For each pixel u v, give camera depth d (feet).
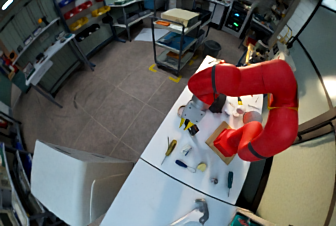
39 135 3.526
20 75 3.049
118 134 4.234
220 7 6.480
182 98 2.372
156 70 5.697
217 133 2.092
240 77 0.781
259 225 1.020
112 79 5.267
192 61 6.225
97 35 5.374
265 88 0.667
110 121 4.404
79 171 1.203
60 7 1.884
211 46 6.214
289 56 2.218
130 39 6.513
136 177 1.700
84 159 1.480
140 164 1.794
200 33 5.963
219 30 8.602
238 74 0.764
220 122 2.236
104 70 5.489
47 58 2.431
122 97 4.899
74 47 4.392
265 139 0.675
